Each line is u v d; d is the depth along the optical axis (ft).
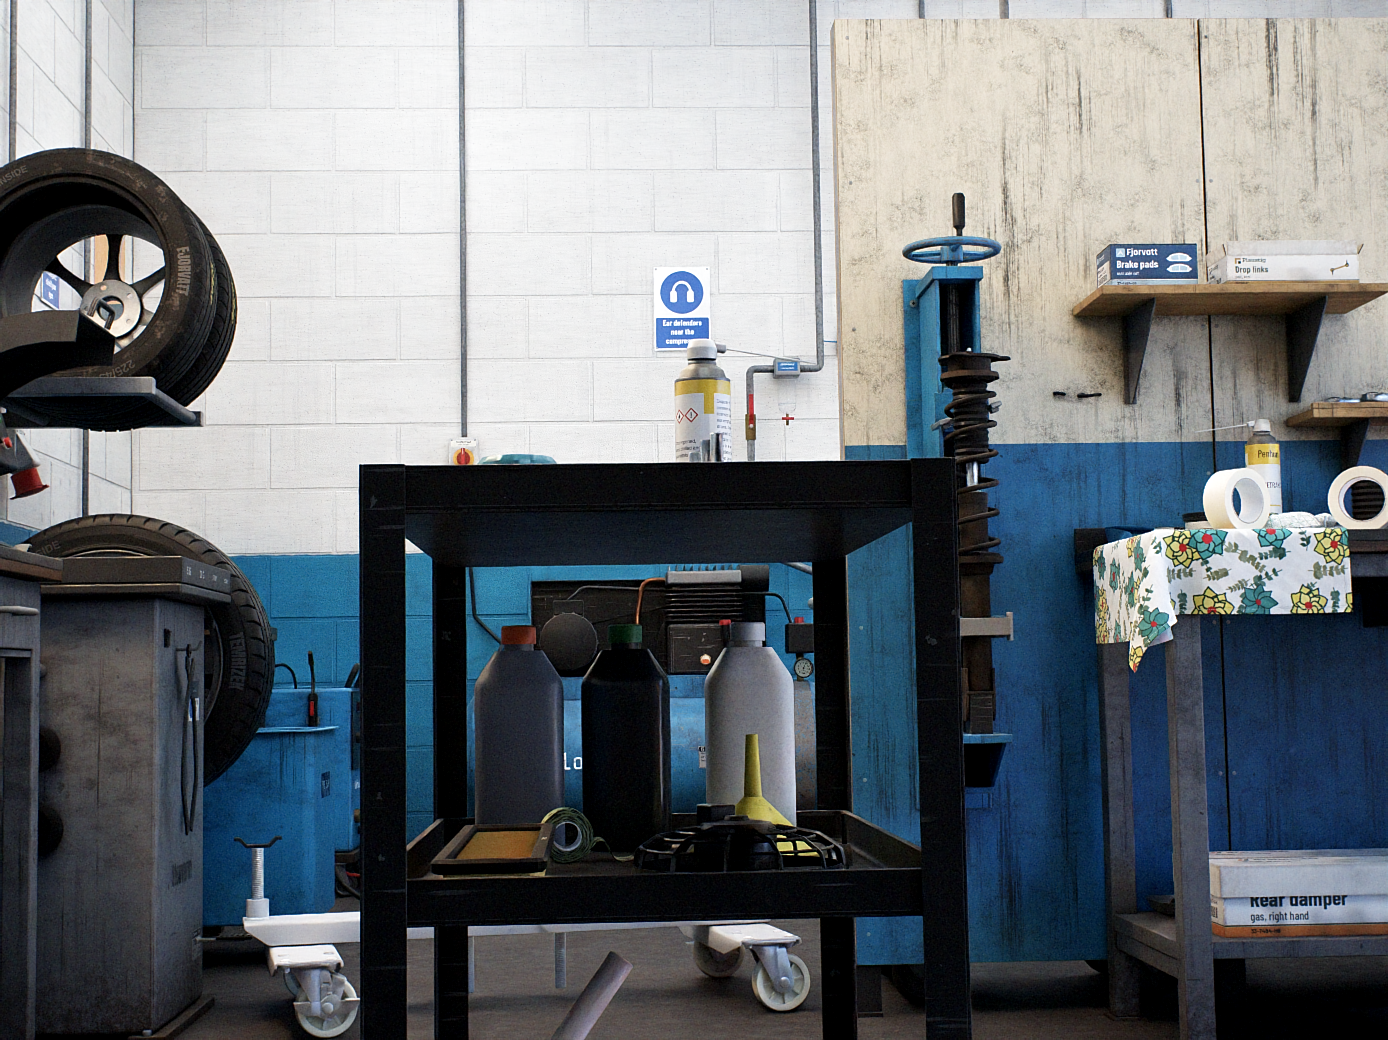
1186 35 13.786
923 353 13.358
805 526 6.116
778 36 24.100
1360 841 13.371
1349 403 13.115
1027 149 13.664
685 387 7.745
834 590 7.984
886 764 13.262
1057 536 13.447
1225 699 13.412
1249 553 11.412
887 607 13.351
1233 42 13.798
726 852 5.699
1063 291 13.592
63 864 12.598
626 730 7.519
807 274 23.873
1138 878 13.279
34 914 11.901
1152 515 13.491
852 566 13.363
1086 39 13.750
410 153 23.764
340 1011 12.648
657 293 23.749
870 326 13.507
